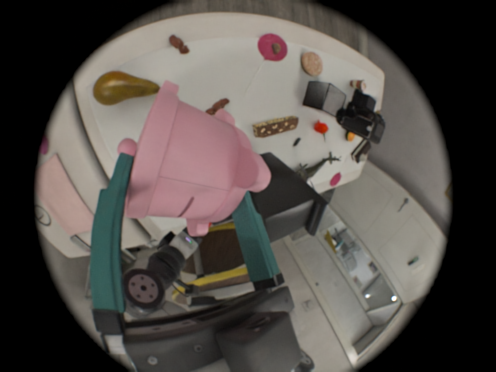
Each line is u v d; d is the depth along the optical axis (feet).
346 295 5.549
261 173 0.361
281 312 0.171
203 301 1.434
